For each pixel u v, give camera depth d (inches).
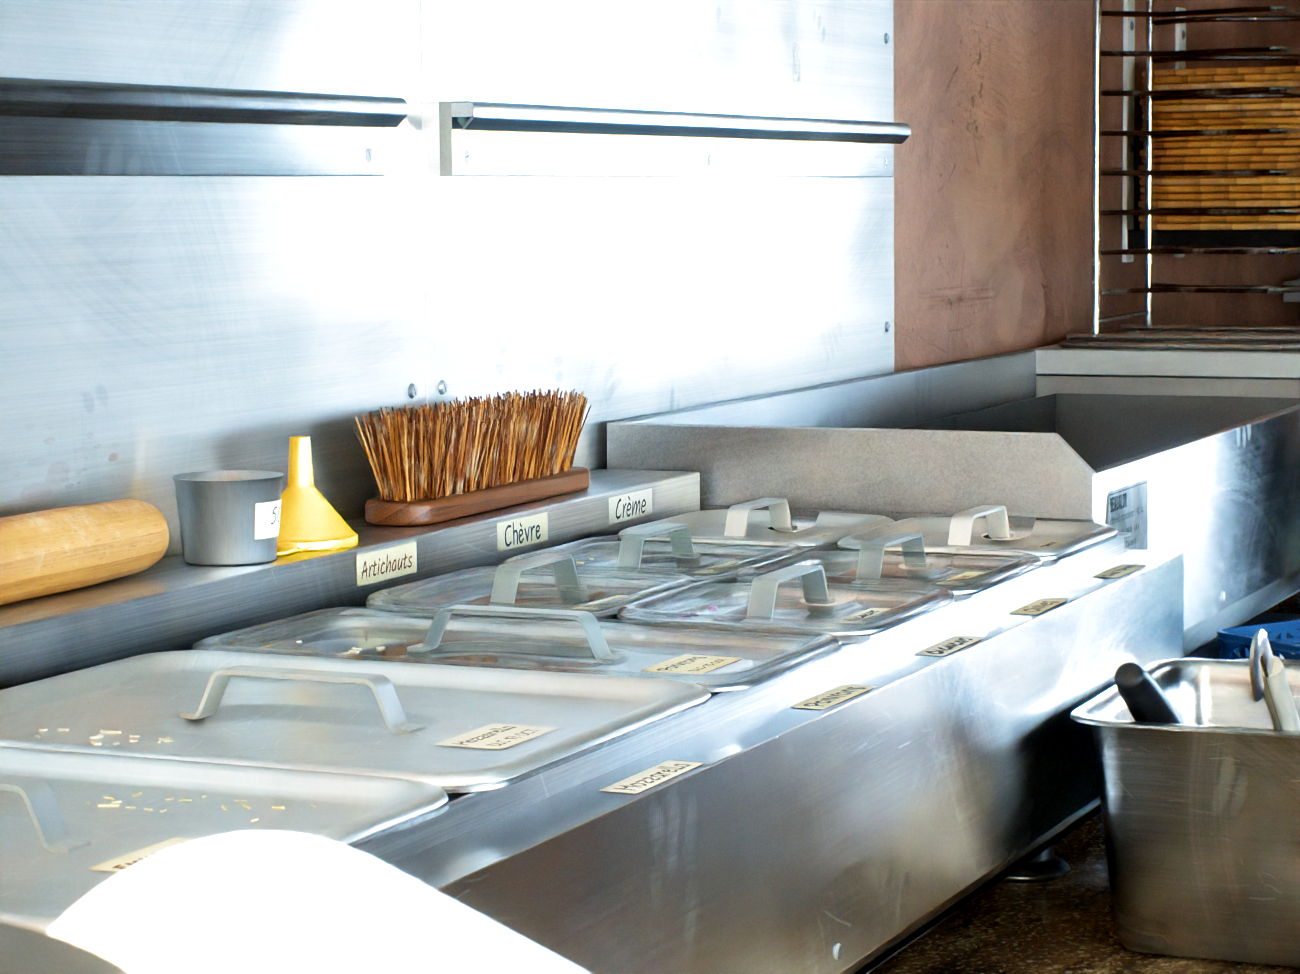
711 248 99.83
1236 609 104.40
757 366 103.83
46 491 66.22
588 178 91.02
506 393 84.90
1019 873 80.82
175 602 64.30
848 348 111.96
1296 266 182.60
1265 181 141.07
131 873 14.16
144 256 69.43
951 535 79.91
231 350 72.96
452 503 77.07
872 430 88.34
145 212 69.42
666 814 51.74
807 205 107.70
